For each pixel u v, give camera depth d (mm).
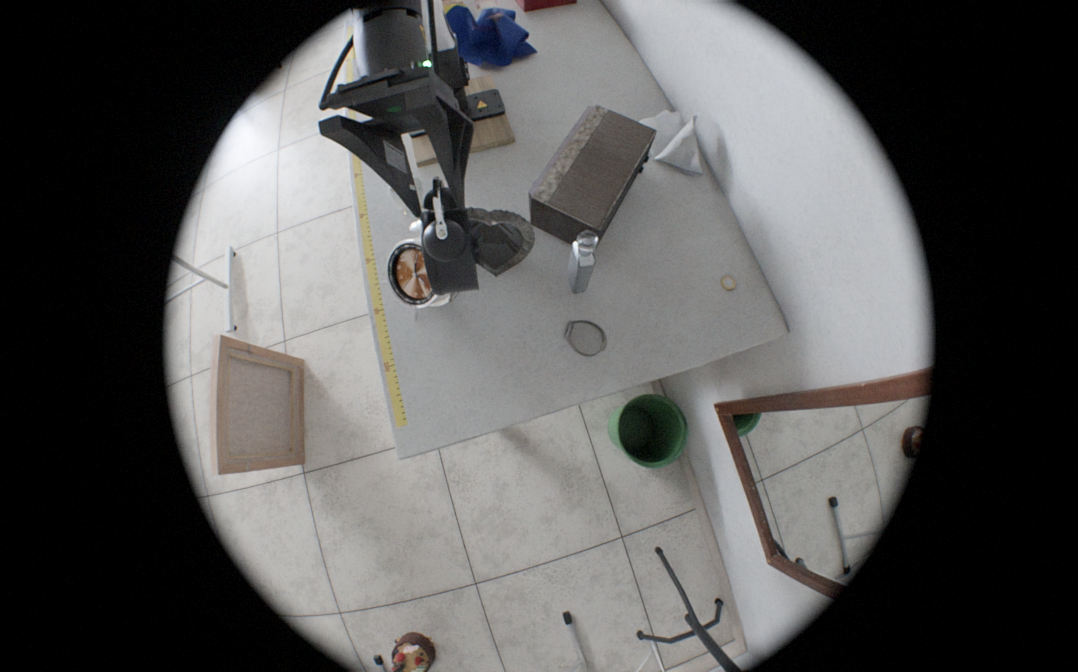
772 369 640
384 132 269
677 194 622
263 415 1091
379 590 1138
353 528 1190
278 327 1369
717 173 626
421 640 1070
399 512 1209
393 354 542
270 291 1408
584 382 537
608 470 1259
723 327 562
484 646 1100
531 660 1090
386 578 1150
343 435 1271
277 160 1584
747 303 573
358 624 1101
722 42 480
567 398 530
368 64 213
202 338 1351
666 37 608
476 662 1083
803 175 442
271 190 1538
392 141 280
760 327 563
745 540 915
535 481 1246
